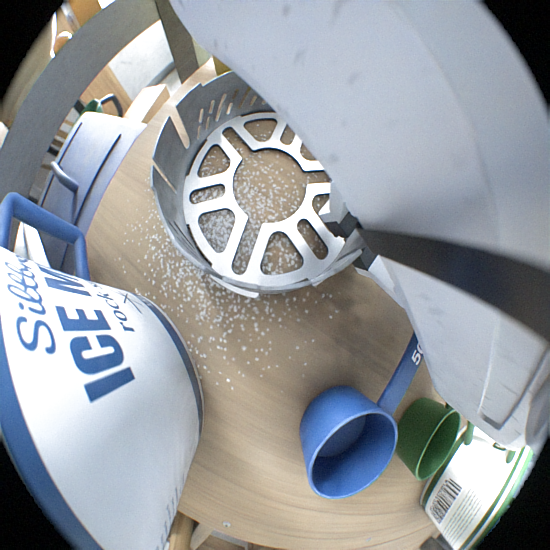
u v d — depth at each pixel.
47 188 0.175
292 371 0.102
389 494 0.088
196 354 0.099
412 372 0.072
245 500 0.086
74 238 0.073
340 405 0.078
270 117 0.119
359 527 0.081
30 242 0.238
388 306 0.109
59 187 0.181
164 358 0.068
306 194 0.112
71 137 0.192
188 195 0.108
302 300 0.107
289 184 0.116
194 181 0.109
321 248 0.111
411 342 0.076
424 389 0.103
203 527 0.092
